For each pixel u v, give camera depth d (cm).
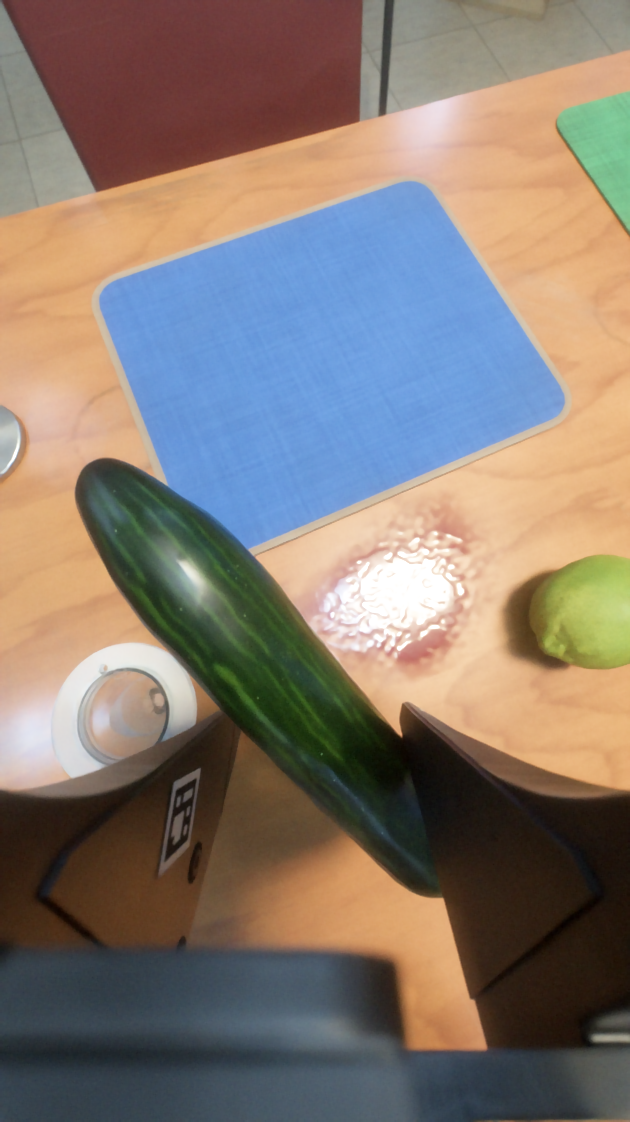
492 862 6.9
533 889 5.7
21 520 23.2
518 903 6.1
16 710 20.9
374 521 23.4
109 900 5.7
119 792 6.0
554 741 20.7
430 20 144.8
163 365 25.3
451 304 26.5
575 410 25.1
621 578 17.4
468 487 23.9
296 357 25.5
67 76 38.3
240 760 20.4
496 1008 7.2
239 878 19.2
